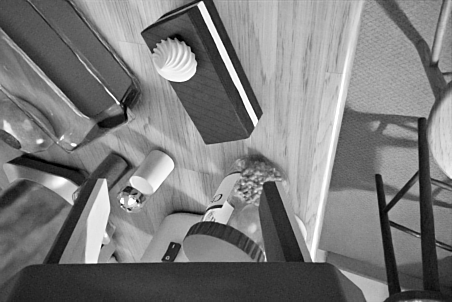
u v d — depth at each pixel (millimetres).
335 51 280
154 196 538
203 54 281
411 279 1862
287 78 312
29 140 506
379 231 1749
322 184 380
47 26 384
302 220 433
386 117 1337
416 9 1076
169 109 399
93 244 147
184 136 419
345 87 301
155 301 96
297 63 299
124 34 354
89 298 96
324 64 290
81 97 442
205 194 481
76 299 95
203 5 282
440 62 1144
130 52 367
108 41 369
